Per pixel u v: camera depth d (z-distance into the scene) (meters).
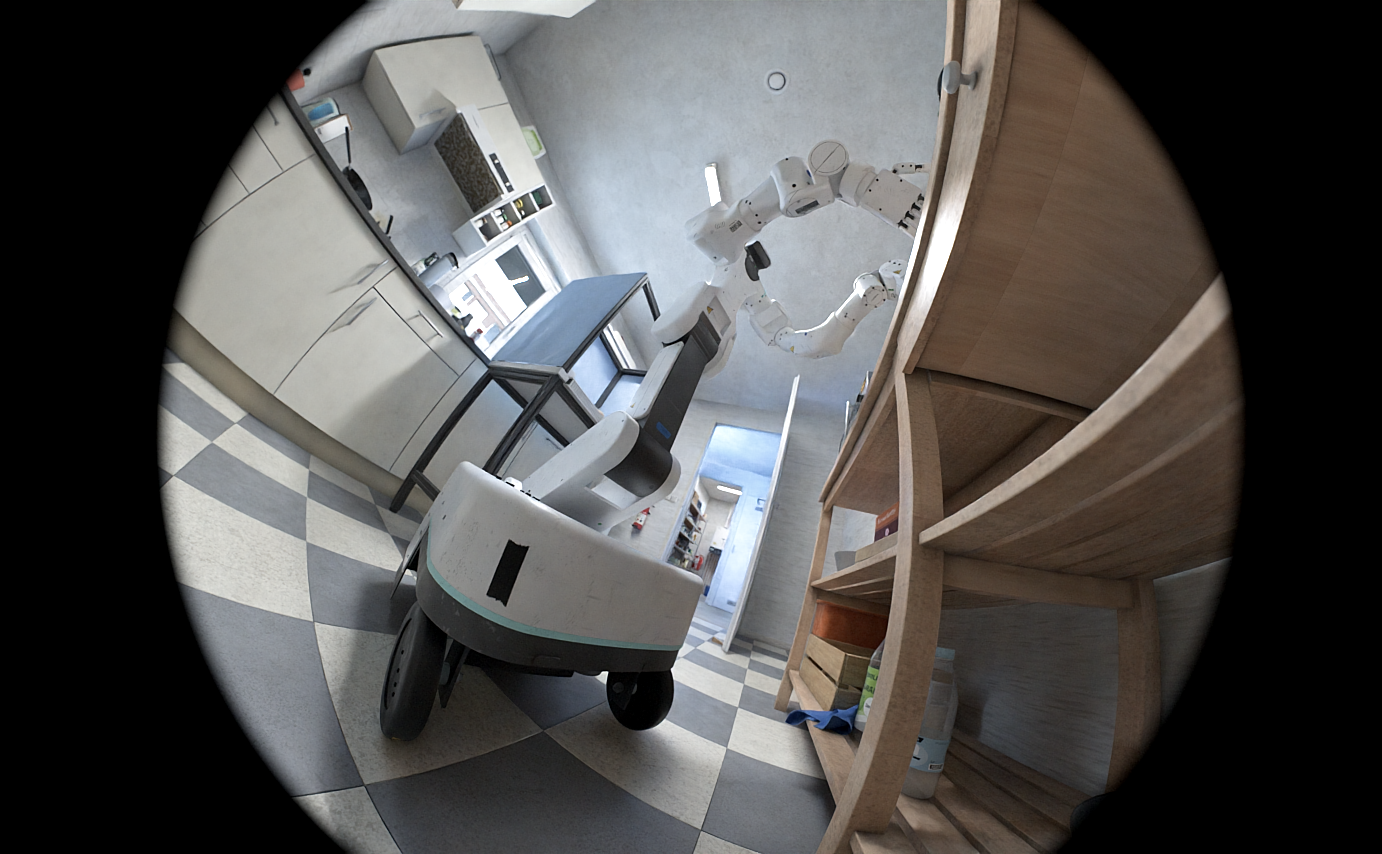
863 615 0.938
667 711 0.420
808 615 0.905
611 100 1.204
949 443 0.595
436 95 0.607
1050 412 0.296
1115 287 0.131
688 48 0.865
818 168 0.364
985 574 0.232
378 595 0.354
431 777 0.123
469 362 1.209
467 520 0.267
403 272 0.790
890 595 0.637
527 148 1.219
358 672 0.175
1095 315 0.169
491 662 0.345
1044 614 0.304
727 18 0.681
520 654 0.237
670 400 0.634
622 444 0.498
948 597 0.467
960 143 0.161
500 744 0.233
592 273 2.499
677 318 0.685
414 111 0.570
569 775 0.238
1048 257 0.169
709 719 0.570
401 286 0.802
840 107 0.949
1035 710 0.217
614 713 0.440
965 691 0.424
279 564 0.182
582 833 0.149
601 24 0.753
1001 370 0.311
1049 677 0.227
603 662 0.319
